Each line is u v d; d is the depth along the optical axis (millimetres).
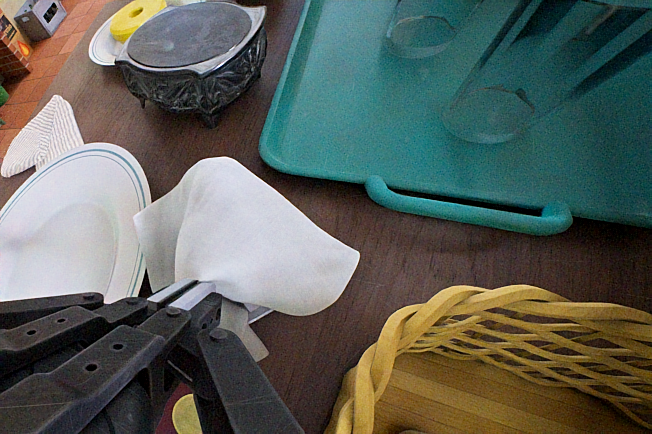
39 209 289
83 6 2217
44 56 2130
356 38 219
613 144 125
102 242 253
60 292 253
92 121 331
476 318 92
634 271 110
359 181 166
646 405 88
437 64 183
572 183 130
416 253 157
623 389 84
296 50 222
